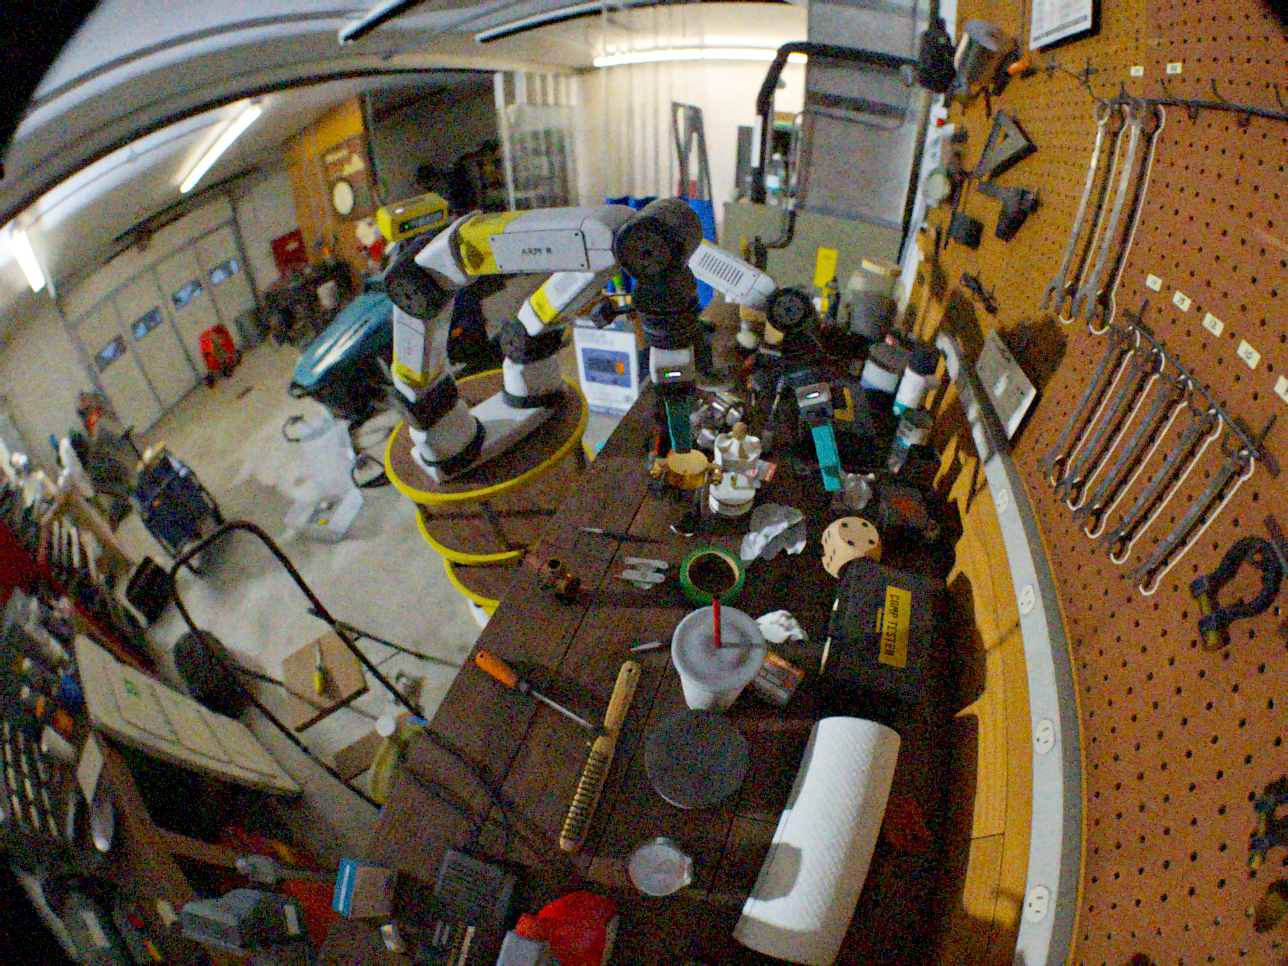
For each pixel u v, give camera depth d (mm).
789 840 355
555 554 717
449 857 335
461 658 1509
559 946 206
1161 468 207
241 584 1614
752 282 602
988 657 466
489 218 401
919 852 379
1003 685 409
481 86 3648
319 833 907
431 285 450
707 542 741
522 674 565
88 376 1731
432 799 422
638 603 655
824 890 294
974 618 538
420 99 3136
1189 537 179
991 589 511
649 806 446
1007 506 471
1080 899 141
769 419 855
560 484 1232
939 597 656
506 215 400
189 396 3468
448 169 4880
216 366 3466
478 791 440
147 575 1273
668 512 788
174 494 1410
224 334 3627
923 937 313
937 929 283
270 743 1094
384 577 1748
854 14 827
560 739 503
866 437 827
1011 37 339
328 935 238
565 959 194
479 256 409
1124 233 244
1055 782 230
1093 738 229
